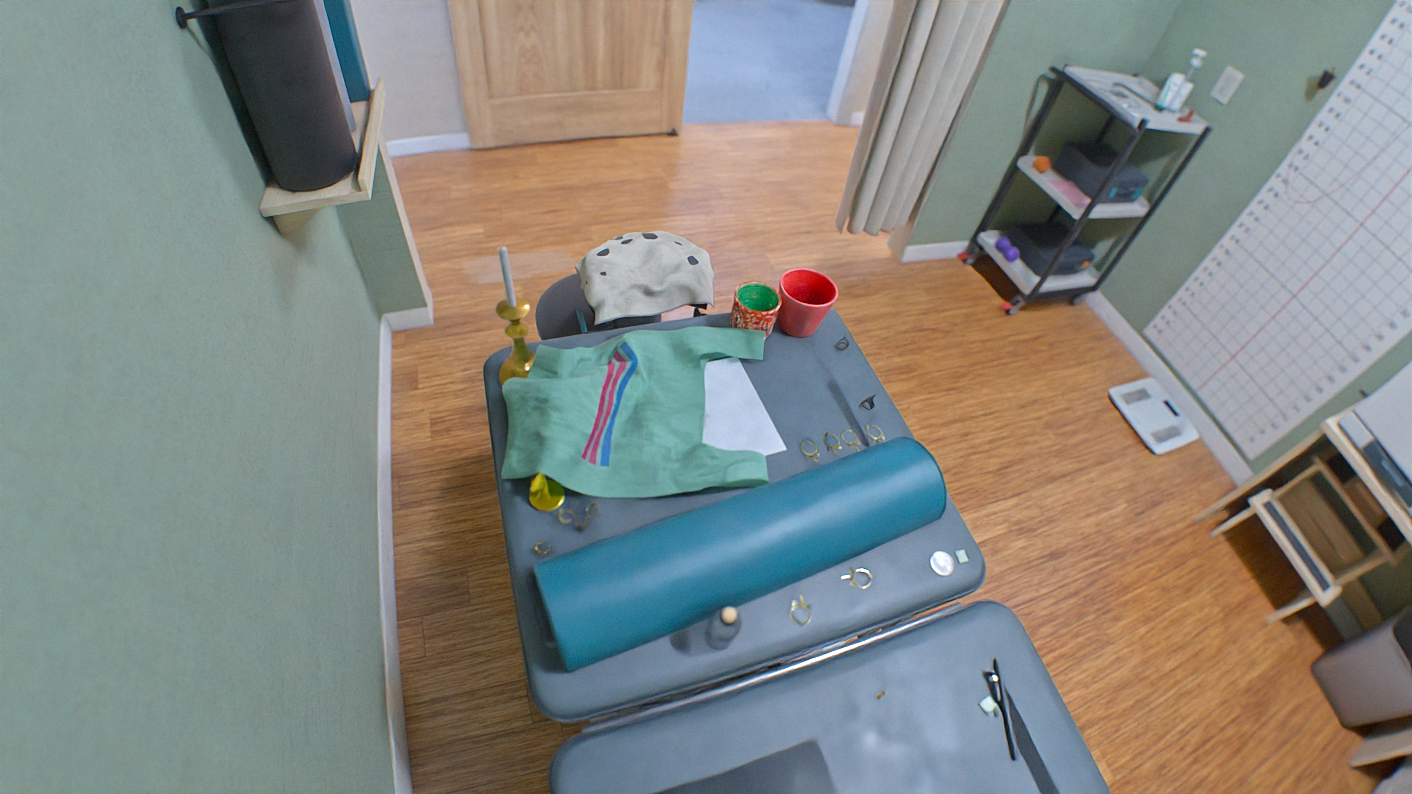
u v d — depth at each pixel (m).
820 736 0.683
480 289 1.967
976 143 1.942
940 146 1.924
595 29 2.257
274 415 0.883
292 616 0.800
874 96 1.731
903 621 0.867
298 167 0.909
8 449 0.342
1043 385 1.988
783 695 0.712
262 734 0.627
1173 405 1.980
